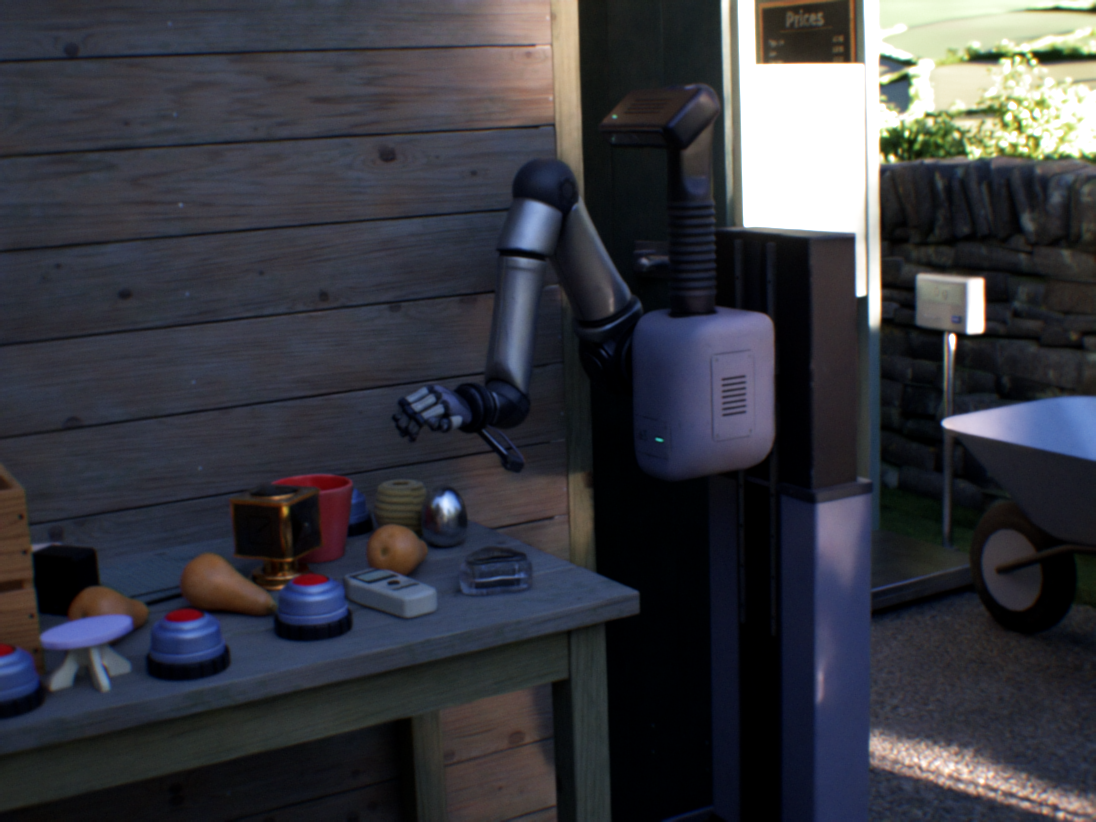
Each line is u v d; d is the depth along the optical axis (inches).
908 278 219.26
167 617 65.05
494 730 97.38
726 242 90.81
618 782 115.66
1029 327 201.19
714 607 95.90
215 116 83.37
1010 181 200.82
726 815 97.34
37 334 80.06
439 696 70.83
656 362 85.03
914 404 217.52
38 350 80.15
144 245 82.36
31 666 61.57
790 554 88.76
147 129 81.59
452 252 91.70
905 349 221.90
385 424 90.89
